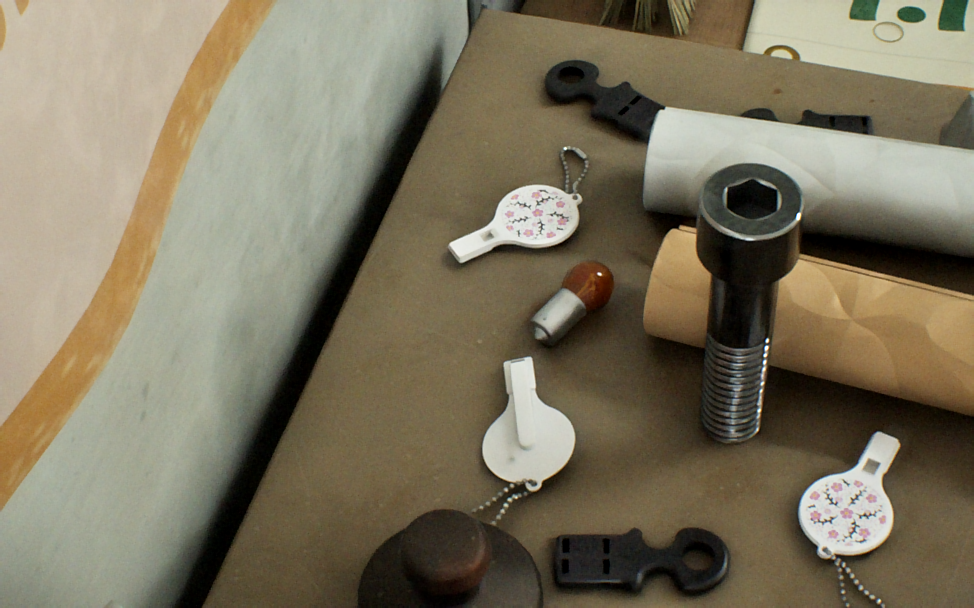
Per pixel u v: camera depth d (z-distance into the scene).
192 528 0.737
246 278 0.747
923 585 0.687
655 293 0.755
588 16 1.063
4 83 0.486
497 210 0.839
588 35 0.930
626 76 0.906
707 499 0.724
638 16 1.061
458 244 0.825
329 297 0.859
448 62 0.986
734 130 0.807
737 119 0.829
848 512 0.708
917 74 1.007
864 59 1.020
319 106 0.795
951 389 0.719
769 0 1.058
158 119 0.610
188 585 0.744
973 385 0.714
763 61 0.908
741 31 1.046
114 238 0.575
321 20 0.777
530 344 0.788
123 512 0.664
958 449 0.732
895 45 1.027
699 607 0.689
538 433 0.746
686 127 0.810
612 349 0.783
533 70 0.914
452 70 0.920
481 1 1.014
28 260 0.518
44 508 0.597
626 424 0.754
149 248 0.610
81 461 0.620
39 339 0.538
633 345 0.784
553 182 0.857
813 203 0.792
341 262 0.868
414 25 0.911
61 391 0.561
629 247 0.825
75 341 0.561
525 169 0.864
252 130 0.722
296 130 0.772
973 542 0.699
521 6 1.126
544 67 0.915
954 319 0.721
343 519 0.730
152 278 0.653
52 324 0.543
